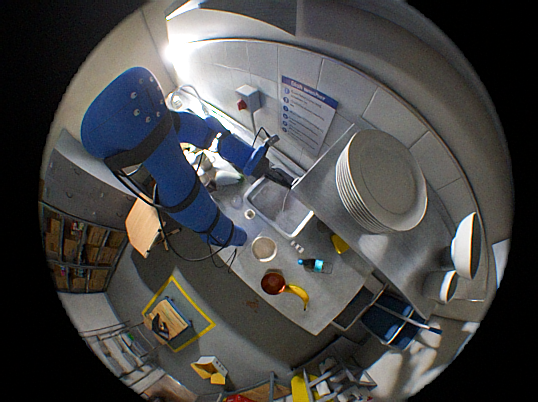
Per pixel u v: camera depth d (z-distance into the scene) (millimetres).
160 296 1328
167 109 123
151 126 100
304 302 611
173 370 829
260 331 1262
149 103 85
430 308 181
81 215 566
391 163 236
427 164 234
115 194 1005
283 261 690
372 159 237
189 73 705
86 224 664
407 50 83
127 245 1507
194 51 447
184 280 1423
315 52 230
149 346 956
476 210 118
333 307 611
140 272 1404
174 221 1630
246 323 1293
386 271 234
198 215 249
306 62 276
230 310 1339
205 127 293
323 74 281
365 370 586
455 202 193
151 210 1231
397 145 237
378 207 200
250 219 750
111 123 55
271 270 678
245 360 1103
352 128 333
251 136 857
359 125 330
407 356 380
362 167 231
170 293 1357
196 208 235
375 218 202
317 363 962
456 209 196
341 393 331
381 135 242
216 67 506
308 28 176
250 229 736
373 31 97
